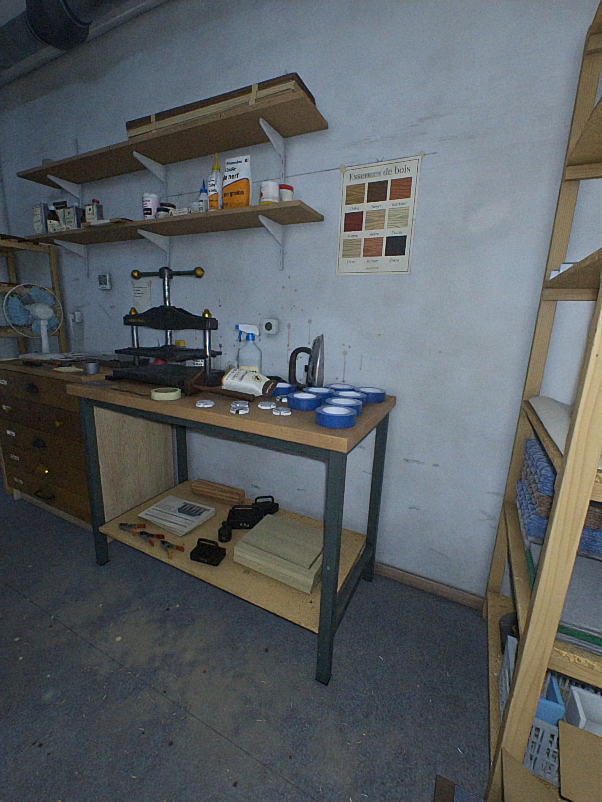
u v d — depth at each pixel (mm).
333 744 959
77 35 1569
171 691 1080
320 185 1410
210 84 1546
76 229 1784
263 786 866
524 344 1196
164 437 2005
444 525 1439
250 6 1402
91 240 1968
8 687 1070
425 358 1351
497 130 1120
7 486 2159
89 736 955
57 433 1723
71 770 881
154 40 1634
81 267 2175
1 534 1797
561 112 1042
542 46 1033
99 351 2247
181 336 1902
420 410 1397
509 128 1105
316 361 1376
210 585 1513
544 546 655
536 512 969
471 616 1397
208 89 1555
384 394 1300
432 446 1402
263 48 1410
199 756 921
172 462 2087
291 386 1345
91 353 2288
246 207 1322
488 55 1094
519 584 863
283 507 1803
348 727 1001
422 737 981
